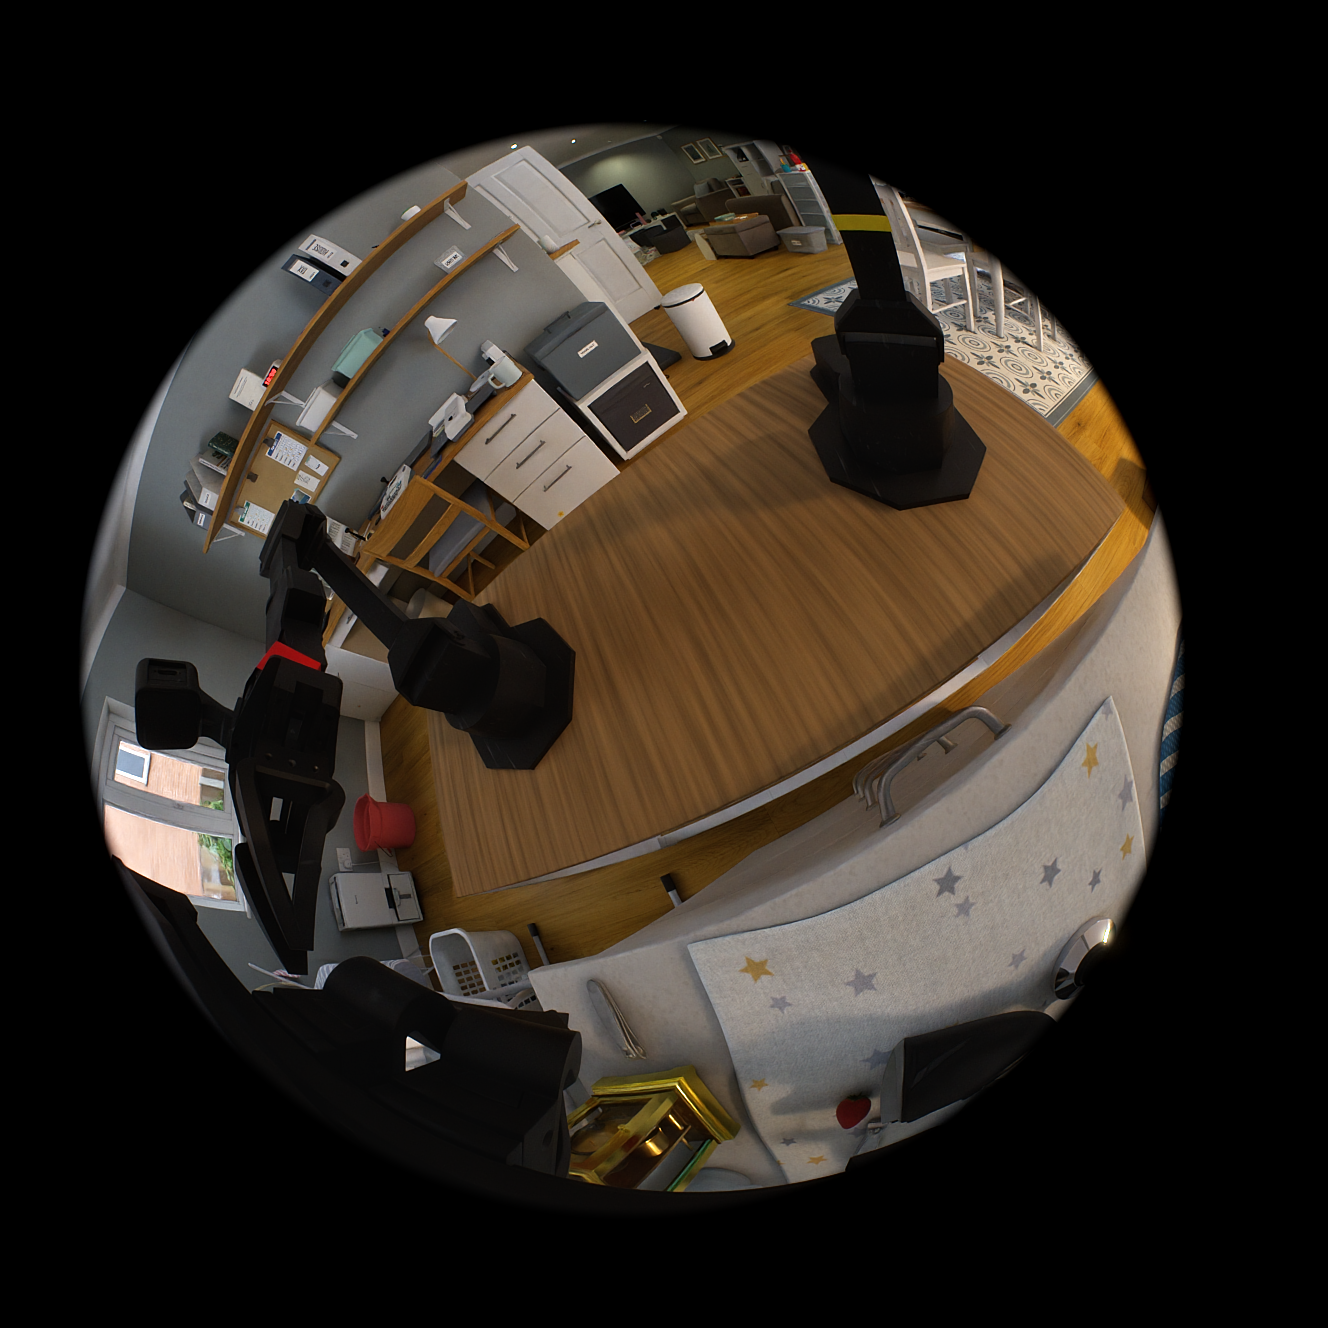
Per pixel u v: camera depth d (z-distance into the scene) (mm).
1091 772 95
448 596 2256
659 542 437
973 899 123
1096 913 58
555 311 1198
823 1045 132
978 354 789
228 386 626
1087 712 107
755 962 176
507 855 430
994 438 234
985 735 261
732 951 185
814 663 308
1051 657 266
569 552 519
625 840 356
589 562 491
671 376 1757
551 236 1437
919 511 280
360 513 1601
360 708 2168
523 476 1335
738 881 446
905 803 273
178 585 1084
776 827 944
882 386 237
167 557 922
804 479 356
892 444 260
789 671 319
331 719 134
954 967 112
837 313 194
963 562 248
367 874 1488
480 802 481
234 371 593
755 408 418
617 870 1151
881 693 270
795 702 309
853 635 295
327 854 1524
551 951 1180
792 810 935
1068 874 87
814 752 289
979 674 698
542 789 428
